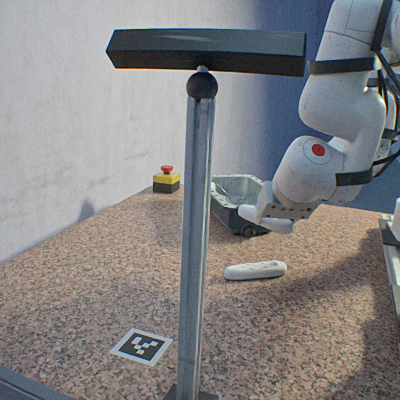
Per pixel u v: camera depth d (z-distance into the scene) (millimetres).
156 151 1791
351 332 607
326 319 644
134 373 506
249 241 960
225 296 712
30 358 513
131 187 1626
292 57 297
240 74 2885
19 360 506
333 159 554
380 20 468
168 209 1161
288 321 639
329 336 598
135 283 742
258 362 539
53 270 768
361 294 725
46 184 1139
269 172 4547
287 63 305
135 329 603
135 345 564
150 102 1667
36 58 1010
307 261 862
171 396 454
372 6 470
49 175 1146
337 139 775
